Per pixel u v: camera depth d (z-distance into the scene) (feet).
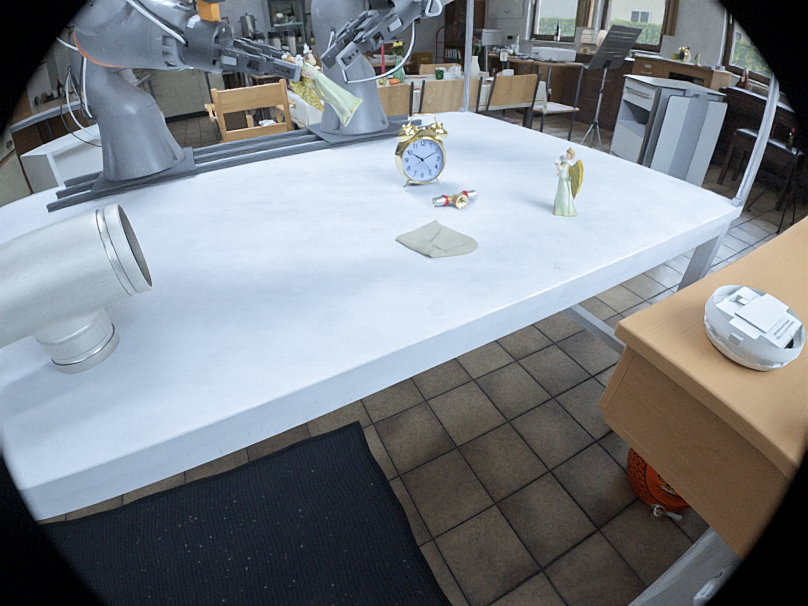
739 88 9.798
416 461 3.712
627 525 3.086
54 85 15.939
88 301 1.281
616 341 3.980
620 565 2.821
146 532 3.080
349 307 1.709
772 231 7.588
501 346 4.987
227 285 1.878
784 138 9.274
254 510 3.303
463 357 4.836
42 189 5.557
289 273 1.952
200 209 2.685
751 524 0.985
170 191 3.039
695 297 1.408
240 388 1.343
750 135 8.629
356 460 3.714
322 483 3.524
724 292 1.273
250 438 1.400
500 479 3.529
